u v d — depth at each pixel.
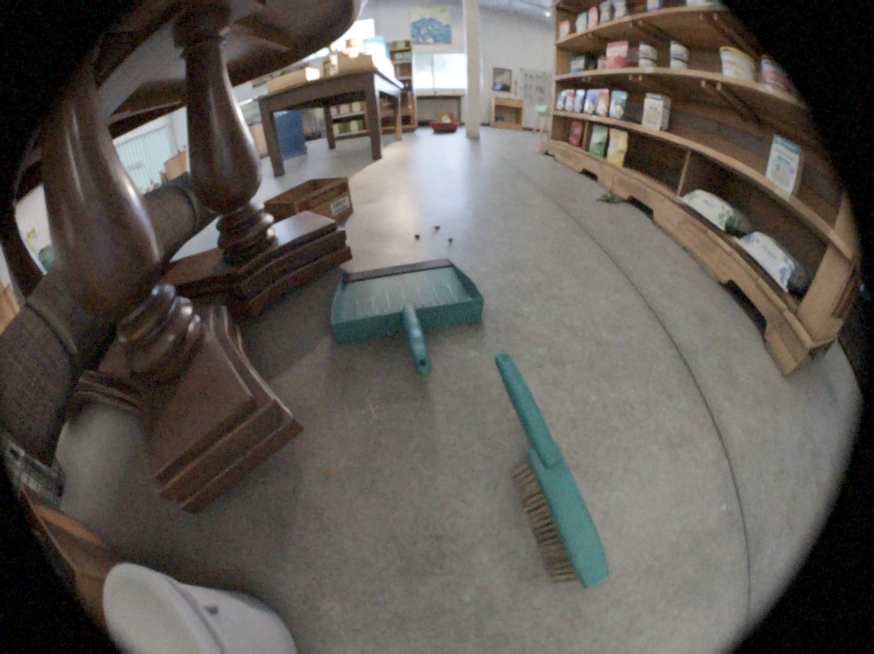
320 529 0.236
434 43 3.866
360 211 0.873
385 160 1.635
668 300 0.495
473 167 1.362
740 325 0.421
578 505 0.195
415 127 3.764
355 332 0.422
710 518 0.168
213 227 1.021
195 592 0.086
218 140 0.284
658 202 0.811
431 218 0.789
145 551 0.147
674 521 0.189
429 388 0.371
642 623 0.106
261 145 3.682
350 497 0.266
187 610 0.060
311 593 0.179
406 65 3.162
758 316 0.443
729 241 0.495
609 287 0.527
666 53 0.520
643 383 0.347
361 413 0.346
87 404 0.300
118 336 0.185
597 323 0.448
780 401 0.235
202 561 0.174
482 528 0.238
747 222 0.467
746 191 0.489
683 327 0.429
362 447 0.312
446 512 0.254
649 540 0.185
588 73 0.997
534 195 0.985
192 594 0.081
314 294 0.537
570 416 0.325
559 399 0.346
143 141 3.353
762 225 0.451
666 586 0.130
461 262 0.598
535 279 0.547
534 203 0.907
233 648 0.062
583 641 0.117
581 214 0.854
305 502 0.258
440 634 0.152
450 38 3.734
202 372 0.256
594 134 1.280
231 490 0.255
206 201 0.342
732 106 0.299
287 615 0.153
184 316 0.257
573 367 0.382
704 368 0.348
